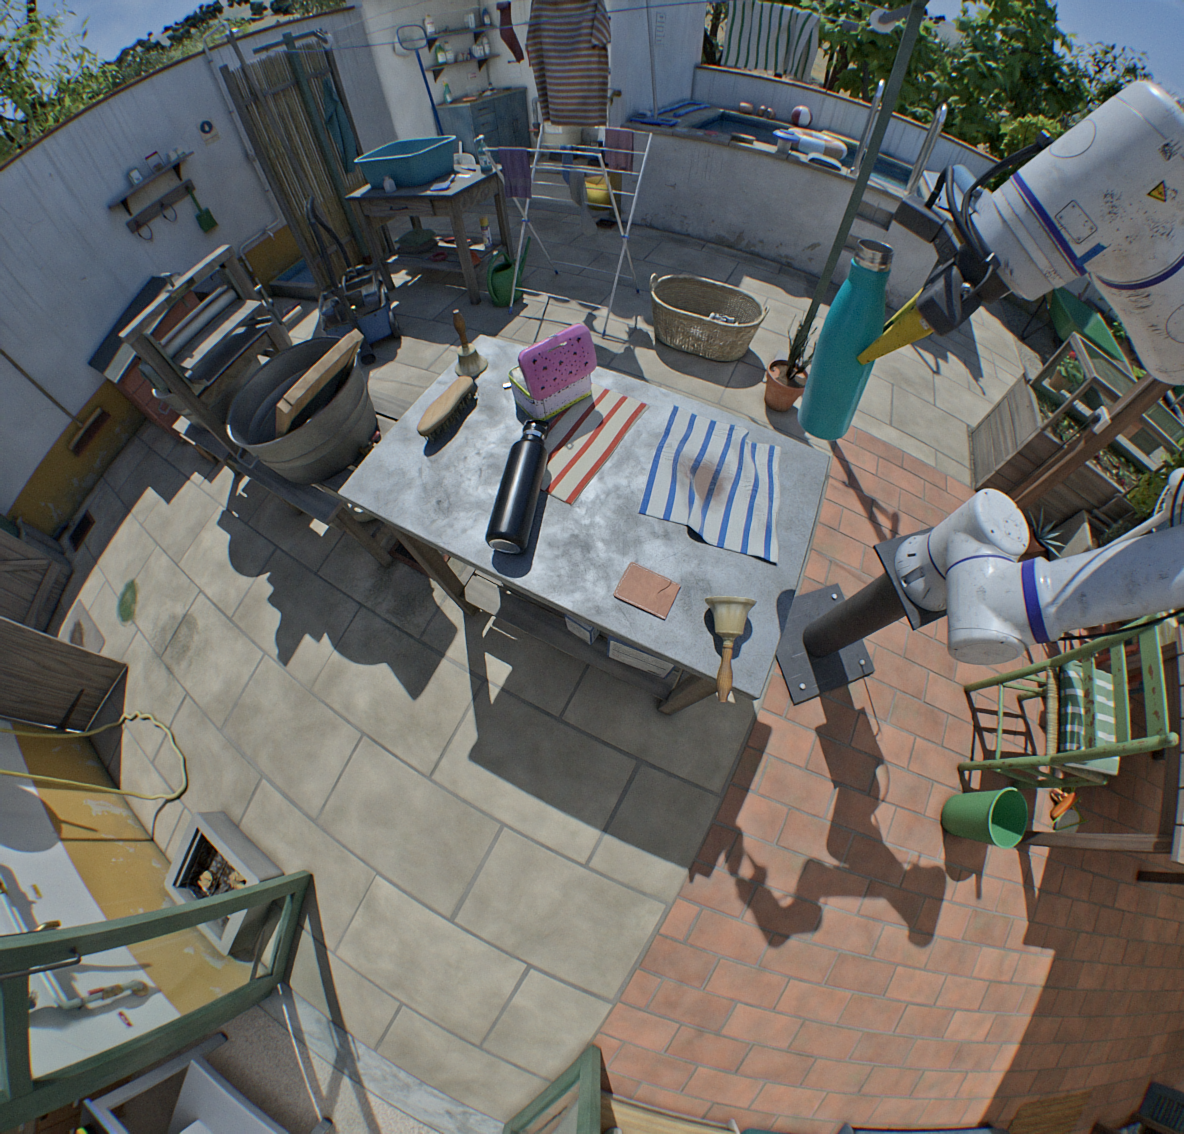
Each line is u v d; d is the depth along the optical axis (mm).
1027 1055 634
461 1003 987
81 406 1669
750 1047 895
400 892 1148
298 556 1671
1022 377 1501
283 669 1468
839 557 1633
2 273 804
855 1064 807
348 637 1522
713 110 2575
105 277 1439
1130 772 1110
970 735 1301
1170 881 678
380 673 1465
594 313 2297
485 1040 929
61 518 1767
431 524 771
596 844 1233
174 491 1869
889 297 2399
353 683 1448
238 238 2167
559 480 803
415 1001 979
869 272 315
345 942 1053
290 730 1368
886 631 1497
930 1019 840
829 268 1498
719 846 1215
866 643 1480
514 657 1491
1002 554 626
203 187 1690
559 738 1376
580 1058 884
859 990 946
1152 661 566
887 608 1003
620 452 831
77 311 1372
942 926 1005
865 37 1842
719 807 1272
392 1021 938
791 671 1437
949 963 933
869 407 1994
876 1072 773
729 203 2407
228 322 993
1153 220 96
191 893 988
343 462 1248
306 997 939
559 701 1427
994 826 1028
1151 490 1018
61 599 1590
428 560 1119
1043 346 2480
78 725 1231
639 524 764
